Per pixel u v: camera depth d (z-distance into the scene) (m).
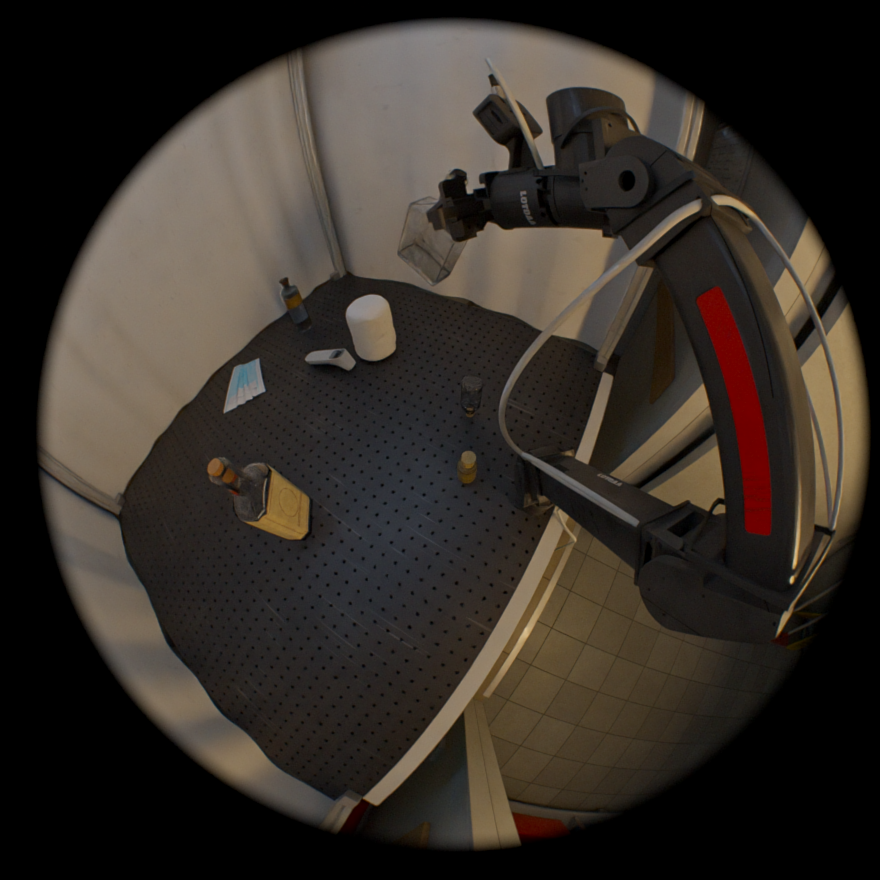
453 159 0.444
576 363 0.648
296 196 0.591
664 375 0.713
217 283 0.542
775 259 0.211
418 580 0.407
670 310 0.854
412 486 0.491
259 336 0.743
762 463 0.077
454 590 0.399
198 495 0.468
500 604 0.385
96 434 0.336
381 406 0.582
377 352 0.617
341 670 0.324
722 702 0.607
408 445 0.533
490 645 0.354
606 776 0.543
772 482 0.071
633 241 0.113
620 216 0.112
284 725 0.251
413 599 0.391
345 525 0.452
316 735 0.251
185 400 0.601
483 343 0.681
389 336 0.607
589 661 0.945
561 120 0.103
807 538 0.058
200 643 0.305
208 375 0.656
